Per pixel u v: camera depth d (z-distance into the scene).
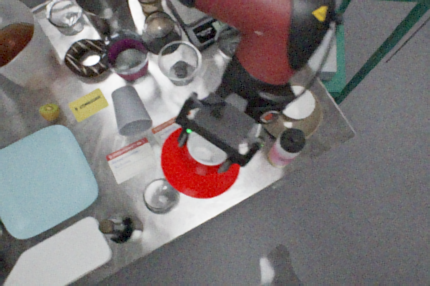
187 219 0.922
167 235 0.912
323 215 1.820
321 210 1.825
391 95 1.969
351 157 1.889
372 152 1.897
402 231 1.809
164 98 0.993
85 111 0.980
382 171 1.875
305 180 1.858
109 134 0.967
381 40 2.042
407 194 1.851
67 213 0.906
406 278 1.760
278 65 0.494
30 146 0.946
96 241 0.886
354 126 1.926
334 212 1.824
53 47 0.948
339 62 1.844
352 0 2.095
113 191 0.934
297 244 1.786
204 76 1.009
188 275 1.745
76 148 0.942
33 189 0.928
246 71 0.516
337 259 1.774
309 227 1.805
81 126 0.971
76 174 0.938
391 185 1.860
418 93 1.975
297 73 1.016
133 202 0.929
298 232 1.799
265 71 0.503
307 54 0.486
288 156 0.822
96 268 0.892
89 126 0.971
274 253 1.775
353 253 1.781
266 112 0.523
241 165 0.651
